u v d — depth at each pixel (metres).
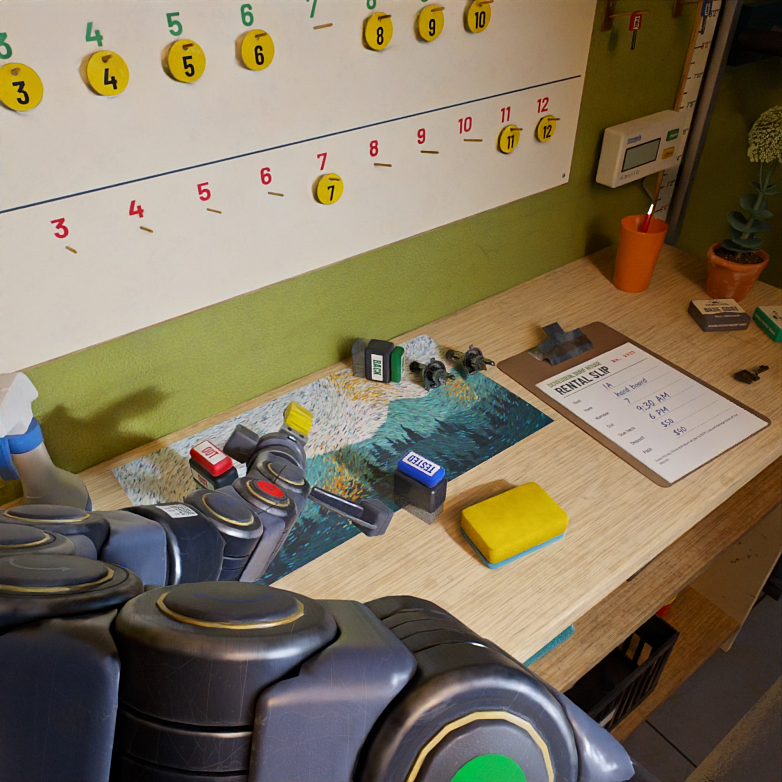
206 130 0.742
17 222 0.672
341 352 1.056
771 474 1.258
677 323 1.132
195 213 0.781
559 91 1.048
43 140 0.651
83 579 0.178
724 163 1.494
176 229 0.777
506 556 0.734
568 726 0.163
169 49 0.680
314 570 0.742
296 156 0.825
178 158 0.739
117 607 0.176
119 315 0.786
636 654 1.439
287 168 0.825
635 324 1.131
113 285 0.764
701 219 1.555
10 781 0.152
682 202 1.401
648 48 1.149
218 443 0.907
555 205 1.202
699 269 1.281
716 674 1.592
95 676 0.149
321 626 0.163
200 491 0.382
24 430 0.599
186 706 0.144
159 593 0.175
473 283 1.169
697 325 1.126
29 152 0.649
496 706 0.156
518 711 0.158
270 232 0.855
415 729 0.150
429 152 0.924
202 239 0.803
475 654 0.165
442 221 1.030
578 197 1.232
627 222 1.195
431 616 0.194
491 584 0.725
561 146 1.113
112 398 0.850
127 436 0.891
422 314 1.128
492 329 1.124
